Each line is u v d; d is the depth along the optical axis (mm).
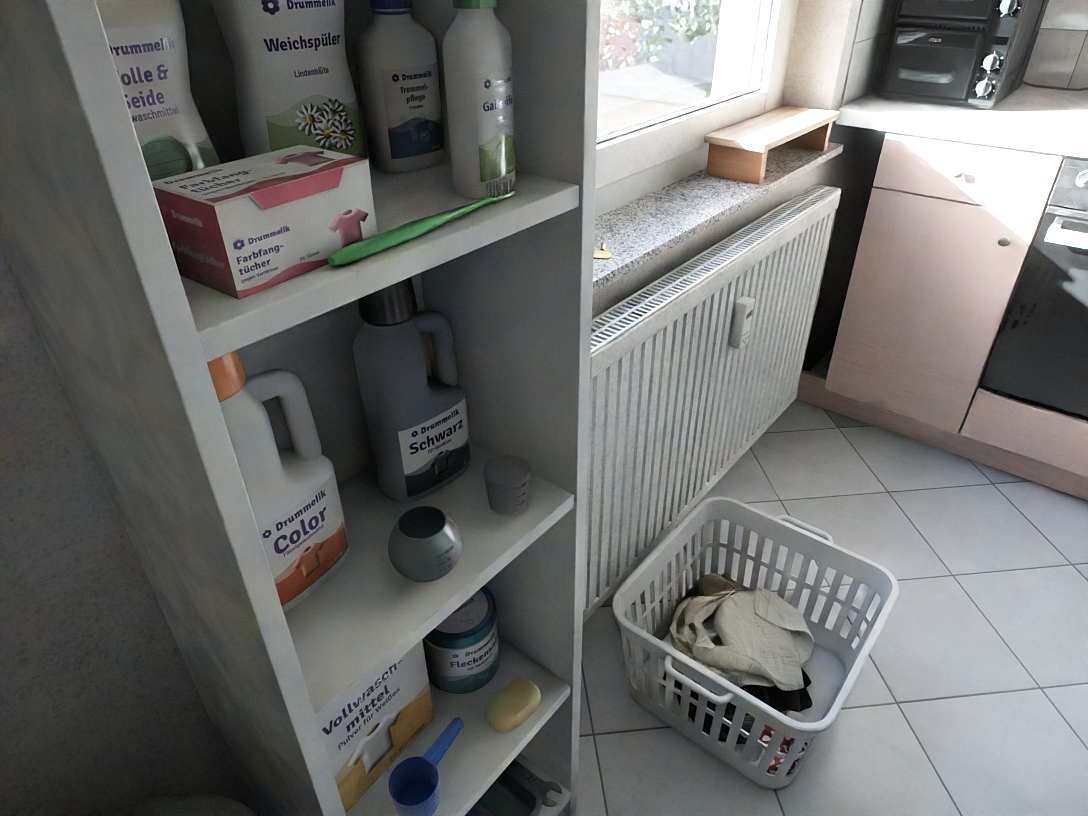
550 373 765
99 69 318
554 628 985
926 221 1788
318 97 549
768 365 1692
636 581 1343
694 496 1595
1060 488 1915
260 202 425
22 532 599
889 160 1782
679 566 1490
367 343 713
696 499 1608
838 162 1946
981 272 1759
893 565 1698
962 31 1685
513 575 994
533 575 961
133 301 383
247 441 583
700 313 1288
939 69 1746
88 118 321
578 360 730
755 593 1445
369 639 659
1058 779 1266
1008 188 1649
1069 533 1783
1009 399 1851
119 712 734
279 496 630
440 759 885
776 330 1660
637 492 1329
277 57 520
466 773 918
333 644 655
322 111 555
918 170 1750
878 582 1363
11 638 622
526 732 964
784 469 2006
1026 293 1717
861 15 1696
